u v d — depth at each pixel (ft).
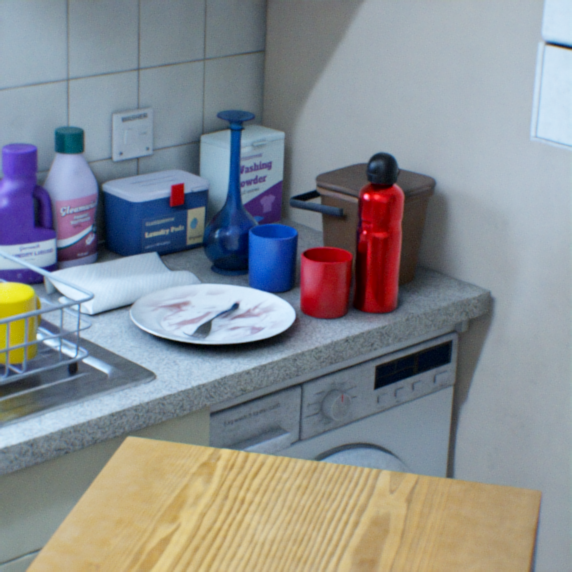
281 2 9.765
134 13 9.163
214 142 9.548
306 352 8.004
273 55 9.913
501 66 8.639
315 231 9.821
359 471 6.189
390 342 8.445
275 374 7.889
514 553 5.632
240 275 9.006
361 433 8.788
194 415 7.688
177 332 8.106
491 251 8.962
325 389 8.455
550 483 9.003
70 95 9.008
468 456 9.420
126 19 9.135
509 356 9.027
